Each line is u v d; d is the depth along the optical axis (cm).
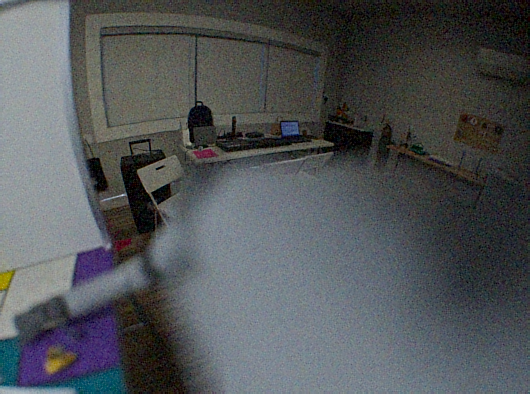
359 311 6.2
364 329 5.6
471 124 215.5
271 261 8.5
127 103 194.1
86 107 165.0
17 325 26.0
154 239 190.2
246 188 13.7
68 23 32.6
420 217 10.7
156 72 197.9
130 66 177.5
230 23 211.6
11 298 37.7
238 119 283.5
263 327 7.8
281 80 298.8
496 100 178.9
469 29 171.2
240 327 11.3
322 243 9.0
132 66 178.8
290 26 257.9
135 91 193.6
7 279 42.5
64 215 56.9
